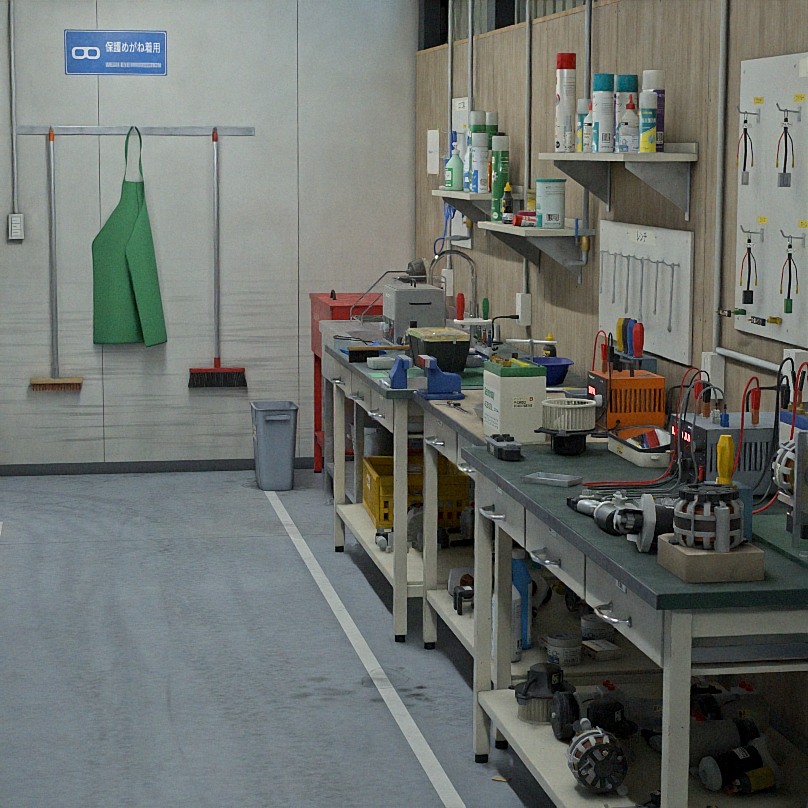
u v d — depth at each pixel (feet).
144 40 31.017
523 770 16.637
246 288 31.811
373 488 24.162
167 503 29.155
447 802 15.808
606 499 13.647
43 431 31.540
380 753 17.094
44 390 31.459
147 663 20.068
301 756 17.003
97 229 31.277
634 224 19.556
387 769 16.653
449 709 18.447
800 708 15.410
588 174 20.505
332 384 28.802
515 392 16.771
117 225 31.125
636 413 17.506
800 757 14.922
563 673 17.326
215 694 18.932
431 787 16.185
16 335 31.270
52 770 16.600
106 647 20.708
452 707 18.513
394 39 31.708
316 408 31.790
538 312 23.788
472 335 24.485
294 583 23.794
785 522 13.056
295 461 32.313
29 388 31.414
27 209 31.047
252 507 28.848
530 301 24.167
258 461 30.232
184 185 31.425
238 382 31.797
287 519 27.908
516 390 16.771
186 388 31.851
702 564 11.393
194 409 31.918
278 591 23.360
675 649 11.239
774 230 15.671
